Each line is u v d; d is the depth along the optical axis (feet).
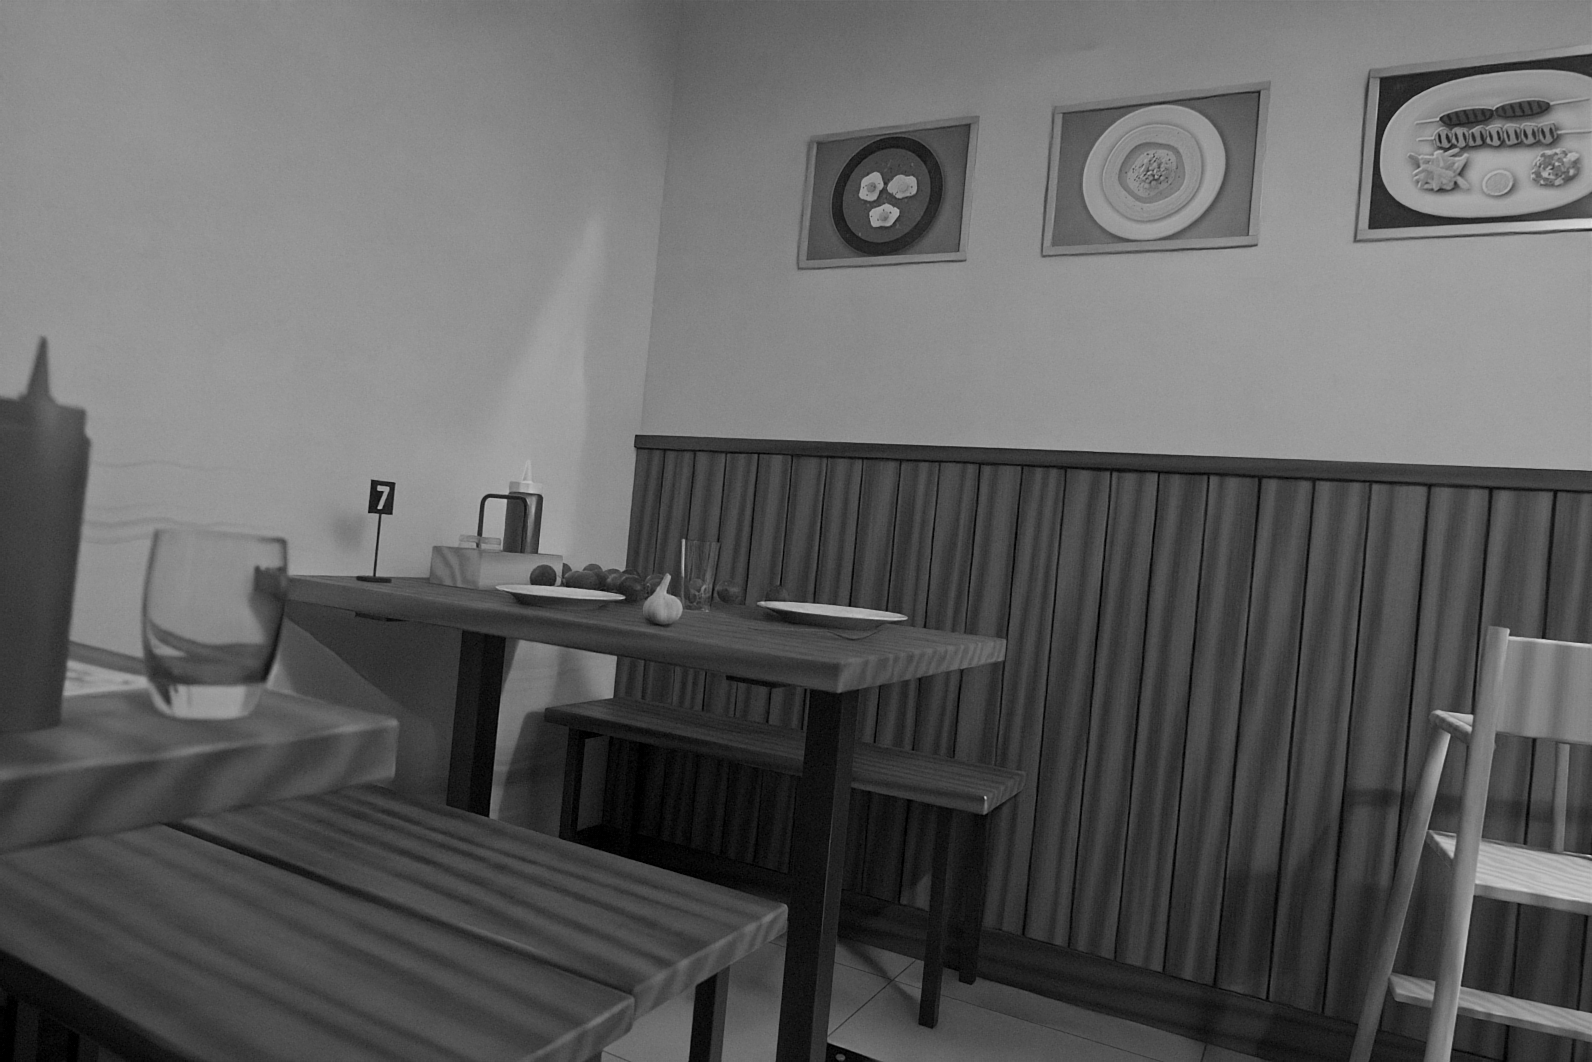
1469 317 5.937
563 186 7.692
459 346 6.919
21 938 3.021
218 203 5.377
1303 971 6.124
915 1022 6.286
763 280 8.256
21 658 1.690
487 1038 2.716
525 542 6.317
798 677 4.073
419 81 6.454
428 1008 2.849
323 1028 2.682
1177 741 6.541
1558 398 5.711
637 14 8.295
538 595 5.102
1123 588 6.753
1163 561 6.643
